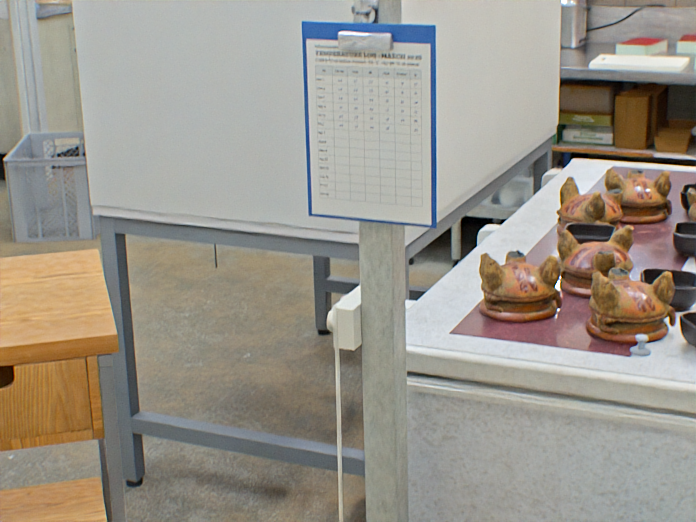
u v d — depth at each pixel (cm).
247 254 577.5
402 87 197.5
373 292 212.1
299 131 310.1
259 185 319.3
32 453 391.7
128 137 331.6
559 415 222.1
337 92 202.2
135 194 336.0
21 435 213.8
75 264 249.4
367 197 205.5
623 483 220.9
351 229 312.1
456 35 325.0
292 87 307.3
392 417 217.8
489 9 346.7
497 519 233.4
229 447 349.9
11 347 209.2
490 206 535.7
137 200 336.3
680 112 557.8
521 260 249.8
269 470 376.7
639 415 215.6
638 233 293.3
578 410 219.7
